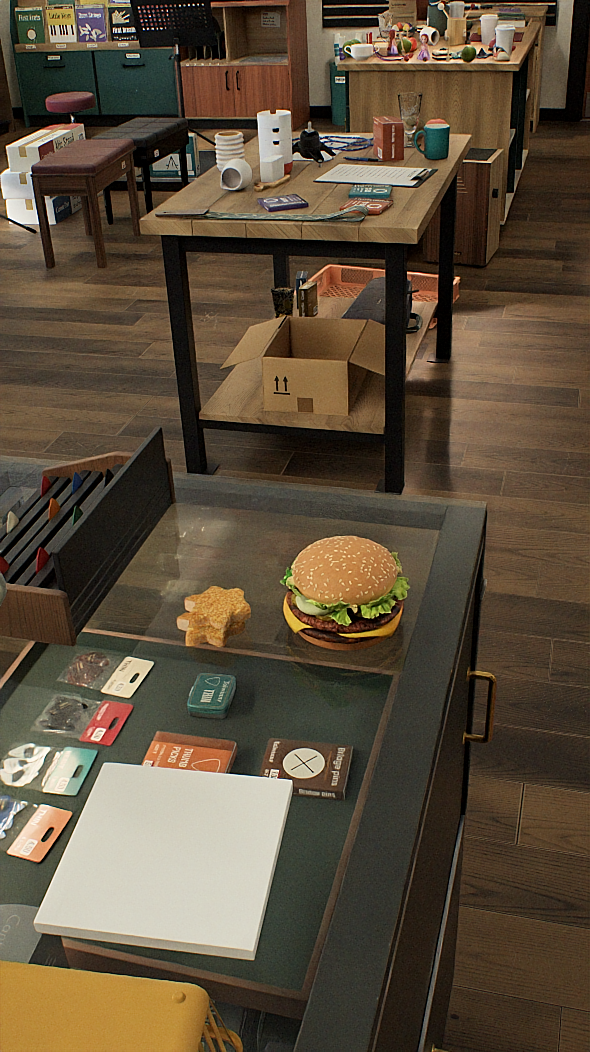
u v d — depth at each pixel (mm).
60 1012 540
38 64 7960
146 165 5373
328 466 3180
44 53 7901
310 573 904
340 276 4568
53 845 1053
